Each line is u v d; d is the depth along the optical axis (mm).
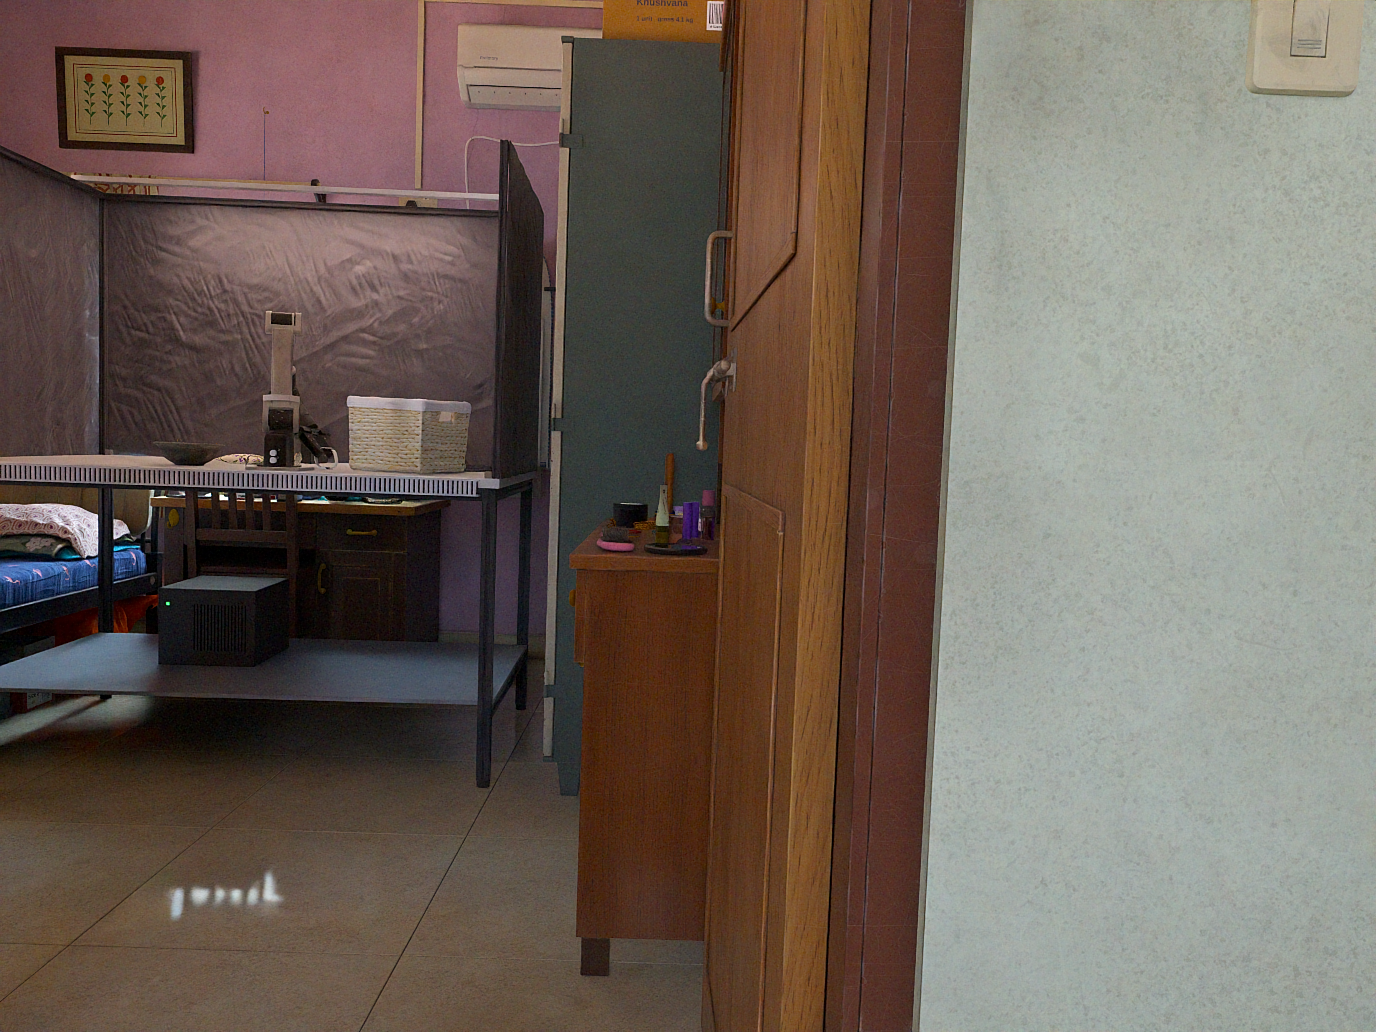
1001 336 702
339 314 3715
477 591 4662
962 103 704
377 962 1946
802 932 865
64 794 2760
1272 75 685
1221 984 734
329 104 4515
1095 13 689
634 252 2791
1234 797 725
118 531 4071
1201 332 703
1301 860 728
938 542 726
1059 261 699
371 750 3239
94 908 2120
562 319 2801
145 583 4144
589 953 1921
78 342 3545
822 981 868
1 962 1896
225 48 4496
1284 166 696
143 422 3716
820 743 854
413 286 3720
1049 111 693
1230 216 698
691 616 1881
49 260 3367
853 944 746
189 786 2856
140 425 3717
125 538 4114
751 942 1089
